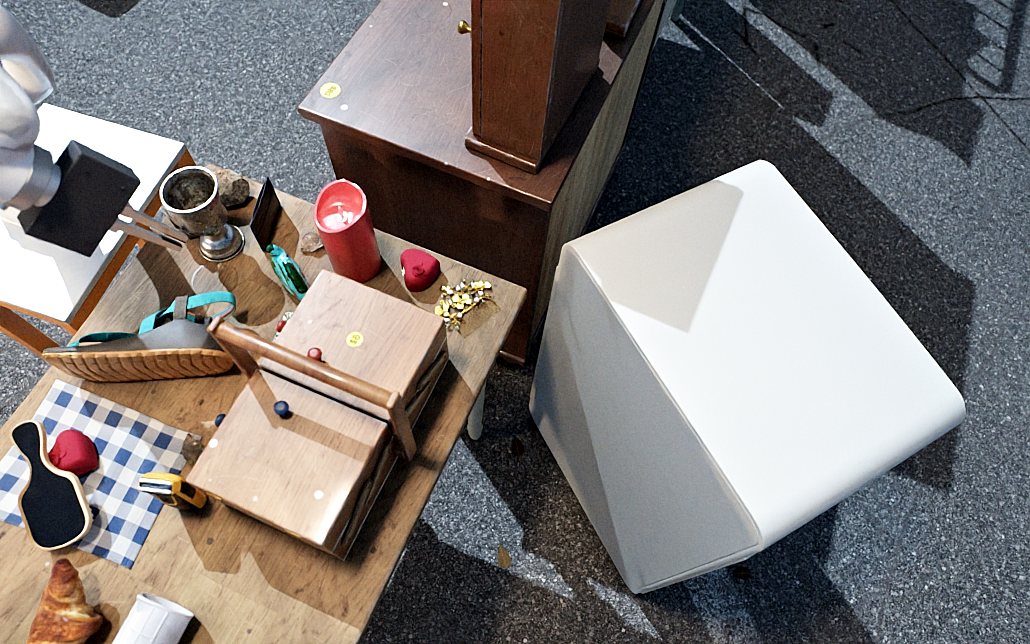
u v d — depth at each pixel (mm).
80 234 808
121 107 2192
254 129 2180
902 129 2353
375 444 849
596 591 1631
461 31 947
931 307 2038
